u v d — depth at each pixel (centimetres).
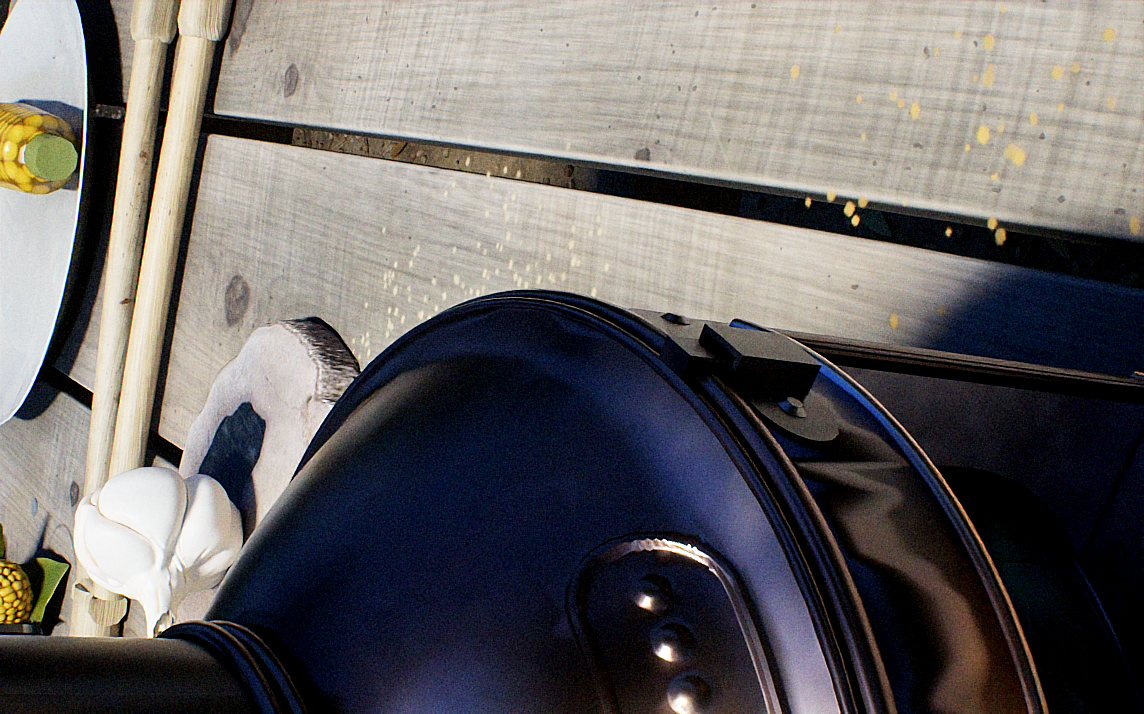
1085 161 31.7
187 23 67.4
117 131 79.6
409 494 18.7
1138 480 26.2
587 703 16.1
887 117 36.3
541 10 48.5
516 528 17.5
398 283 54.3
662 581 16.5
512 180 49.3
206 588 58.2
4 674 16.1
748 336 18.5
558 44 47.6
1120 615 26.2
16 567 79.7
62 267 83.8
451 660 16.9
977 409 23.7
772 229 39.3
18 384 85.9
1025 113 33.0
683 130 42.4
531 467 18.1
